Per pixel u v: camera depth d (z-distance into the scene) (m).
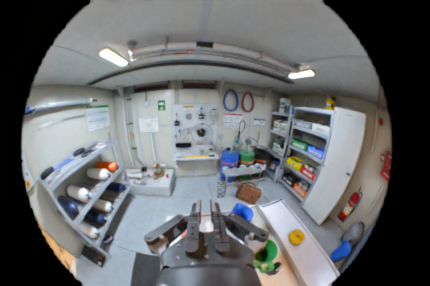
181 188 2.066
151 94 1.770
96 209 0.875
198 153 2.248
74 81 0.498
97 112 1.219
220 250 0.060
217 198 1.829
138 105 1.794
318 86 0.912
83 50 0.212
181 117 1.989
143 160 2.176
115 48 0.429
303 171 1.454
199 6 0.240
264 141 2.434
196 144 2.163
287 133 1.757
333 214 0.782
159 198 1.742
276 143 2.277
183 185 2.161
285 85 1.445
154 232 0.083
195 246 0.065
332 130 0.824
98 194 0.766
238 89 1.960
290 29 0.263
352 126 0.480
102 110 1.345
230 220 0.111
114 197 1.203
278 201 0.682
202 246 0.072
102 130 1.408
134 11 0.166
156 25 0.350
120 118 1.801
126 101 1.716
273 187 2.009
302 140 1.705
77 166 0.530
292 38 0.337
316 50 0.309
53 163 0.358
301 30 0.219
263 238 0.072
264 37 0.448
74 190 0.518
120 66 0.765
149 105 1.834
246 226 0.094
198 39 0.580
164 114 1.940
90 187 0.812
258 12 0.228
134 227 1.078
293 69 0.665
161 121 1.974
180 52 0.676
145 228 1.115
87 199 0.595
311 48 0.324
